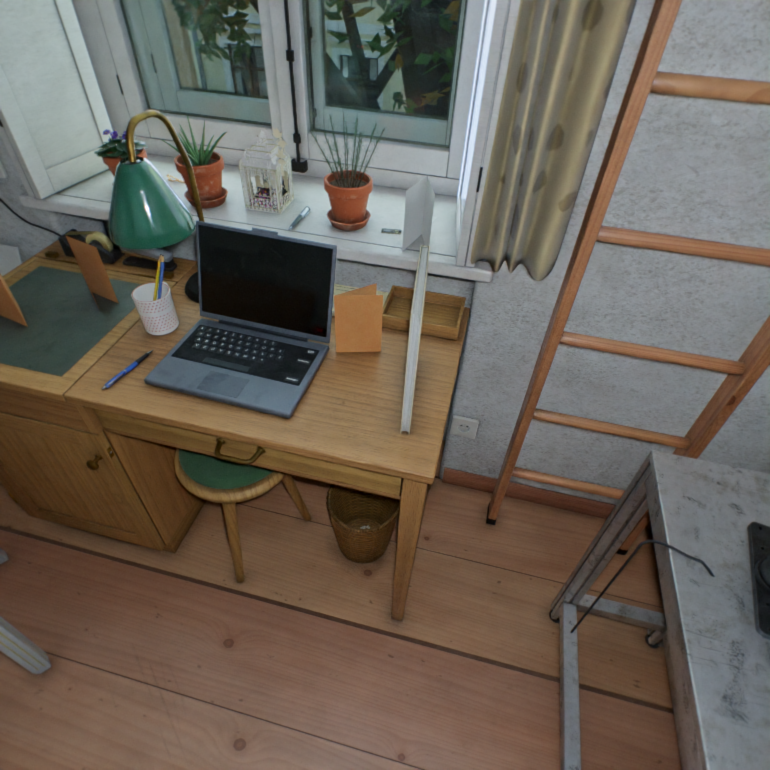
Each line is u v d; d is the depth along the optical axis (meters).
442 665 1.360
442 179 1.417
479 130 0.951
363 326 1.088
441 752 1.220
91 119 1.386
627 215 1.042
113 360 1.085
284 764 1.191
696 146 0.931
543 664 1.372
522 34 0.789
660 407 1.354
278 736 1.231
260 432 0.955
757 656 0.700
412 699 1.299
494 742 1.239
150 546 1.462
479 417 1.546
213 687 1.301
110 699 1.273
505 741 1.241
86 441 1.131
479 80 1.070
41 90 1.242
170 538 1.494
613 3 0.721
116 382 1.037
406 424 0.955
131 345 1.122
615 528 1.091
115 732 1.223
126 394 1.013
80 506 1.405
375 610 1.458
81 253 1.173
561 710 1.193
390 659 1.365
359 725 1.253
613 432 1.296
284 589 1.492
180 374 1.037
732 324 1.147
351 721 1.259
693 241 0.939
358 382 1.065
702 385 1.276
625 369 1.299
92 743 1.206
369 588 1.504
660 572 0.833
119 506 1.342
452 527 1.662
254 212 1.321
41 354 1.088
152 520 1.384
